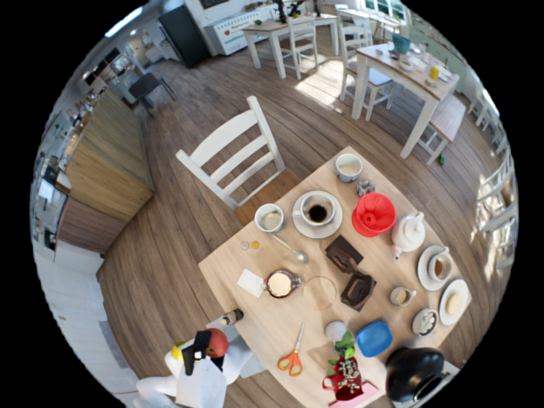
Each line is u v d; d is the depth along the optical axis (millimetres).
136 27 2001
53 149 1187
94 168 1032
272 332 460
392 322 390
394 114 1457
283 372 406
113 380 613
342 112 1582
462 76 931
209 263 571
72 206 998
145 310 1344
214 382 195
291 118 1679
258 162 847
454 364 456
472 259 846
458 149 1167
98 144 1057
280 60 1703
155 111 2526
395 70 740
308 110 1674
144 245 1584
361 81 1090
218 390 191
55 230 913
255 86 2019
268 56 2319
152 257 1511
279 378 400
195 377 174
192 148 1854
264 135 748
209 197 1570
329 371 265
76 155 791
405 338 357
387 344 346
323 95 1716
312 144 1521
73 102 1872
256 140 746
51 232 872
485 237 833
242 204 954
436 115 870
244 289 520
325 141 1504
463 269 861
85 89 2433
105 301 1493
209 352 269
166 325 1256
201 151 620
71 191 915
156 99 2774
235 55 2624
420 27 888
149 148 2120
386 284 434
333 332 379
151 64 5036
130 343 1242
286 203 582
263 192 948
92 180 1080
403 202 496
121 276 1539
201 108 2112
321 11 2444
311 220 524
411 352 258
